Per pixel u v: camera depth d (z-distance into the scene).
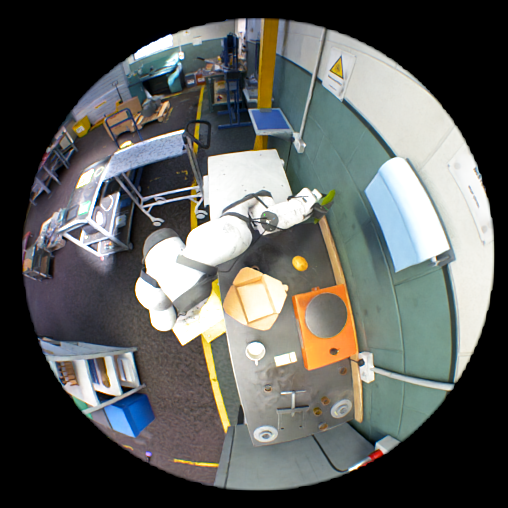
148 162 1.081
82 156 2.525
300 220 0.632
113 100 2.762
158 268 0.379
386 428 0.389
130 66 2.014
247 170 1.140
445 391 0.188
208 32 1.858
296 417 0.671
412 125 0.272
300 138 1.012
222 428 1.247
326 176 0.859
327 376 0.750
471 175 0.151
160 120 2.657
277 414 0.679
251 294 0.879
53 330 1.330
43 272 1.443
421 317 0.373
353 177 0.640
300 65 0.655
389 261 0.525
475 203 0.163
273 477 0.360
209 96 2.386
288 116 1.116
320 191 0.968
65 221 1.008
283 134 1.171
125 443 0.920
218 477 0.360
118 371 1.252
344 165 0.677
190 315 0.899
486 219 0.137
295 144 1.071
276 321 0.842
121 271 1.734
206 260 0.397
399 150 0.363
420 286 0.384
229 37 1.101
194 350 1.528
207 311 0.980
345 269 0.845
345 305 0.784
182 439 1.137
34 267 1.249
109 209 1.457
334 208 0.856
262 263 0.931
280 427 0.633
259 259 0.936
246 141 2.414
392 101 0.292
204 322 0.959
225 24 1.675
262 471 0.419
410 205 0.292
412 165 0.334
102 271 1.717
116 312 1.580
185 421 1.242
